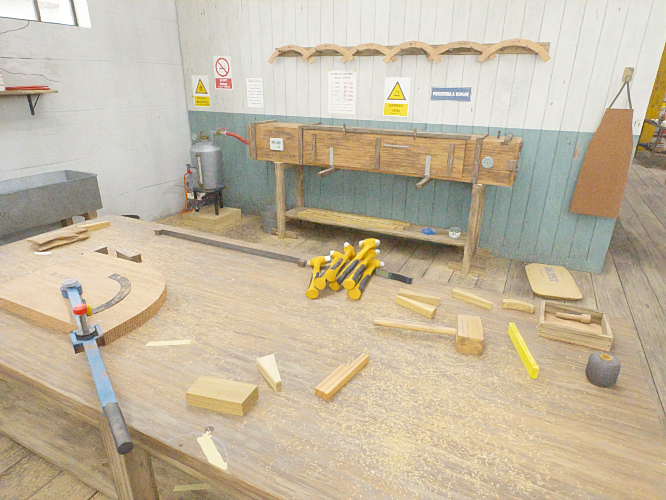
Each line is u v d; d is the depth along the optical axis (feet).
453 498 2.690
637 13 9.936
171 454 3.091
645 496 2.719
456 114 12.425
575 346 4.251
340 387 3.628
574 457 2.995
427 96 12.610
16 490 5.648
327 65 13.630
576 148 11.391
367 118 13.641
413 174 11.923
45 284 5.057
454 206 13.368
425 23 11.972
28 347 4.126
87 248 6.505
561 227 12.213
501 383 3.718
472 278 11.856
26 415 6.015
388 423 3.270
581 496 2.714
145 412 3.347
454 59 11.958
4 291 4.882
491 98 11.881
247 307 4.894
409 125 13.130
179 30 15.640
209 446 3.046
